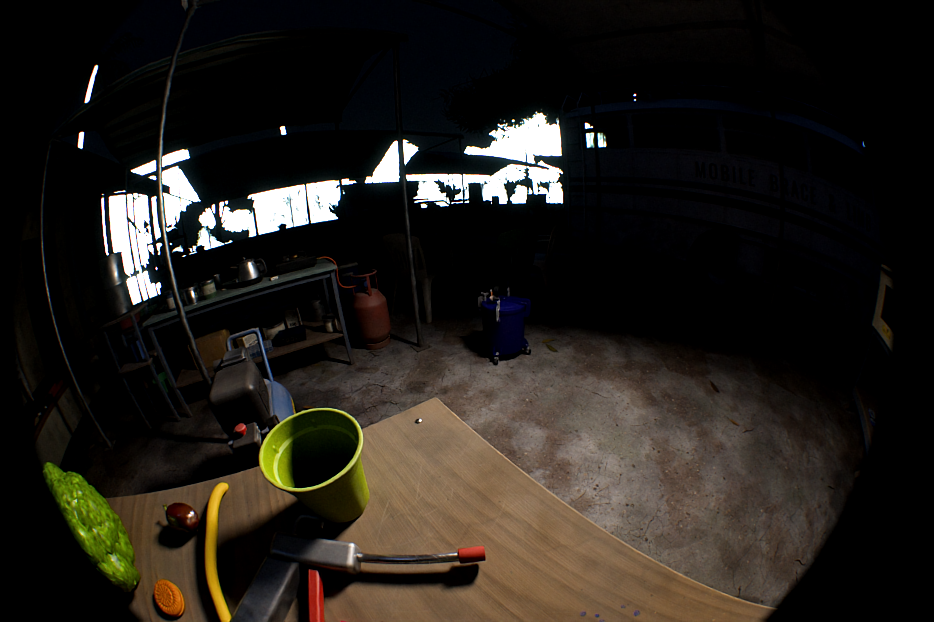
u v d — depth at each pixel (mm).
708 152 2018
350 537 175
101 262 647
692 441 923
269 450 180
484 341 1947
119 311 815
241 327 2789
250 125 2169
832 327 1052
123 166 1121
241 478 215
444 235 9759
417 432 308
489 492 223
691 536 495
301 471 209
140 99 644
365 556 148
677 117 2918
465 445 284
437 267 2772
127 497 101
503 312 1749
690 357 1578
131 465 647
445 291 3474
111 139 698
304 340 1787
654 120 3380
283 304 3517
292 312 1966
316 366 1945
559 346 2004
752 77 621
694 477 737
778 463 494
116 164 965
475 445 283
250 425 565
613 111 2877
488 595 125
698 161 2192
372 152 7710
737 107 1367
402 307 3038
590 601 101
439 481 240
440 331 2410
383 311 2098
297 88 1919
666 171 2638
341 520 185
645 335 1994
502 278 2355
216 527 130
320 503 163
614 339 2003
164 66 474
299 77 1778
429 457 270
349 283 2644
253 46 873
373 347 2150
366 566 150
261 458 163
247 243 8051
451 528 189
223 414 545
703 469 750
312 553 137
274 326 1817
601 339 2030
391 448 284
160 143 556
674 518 608
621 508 749
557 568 138
